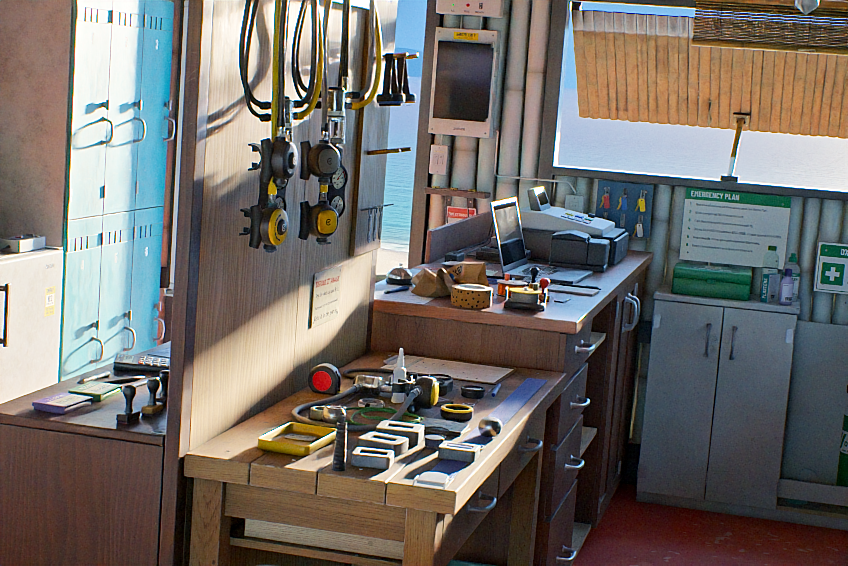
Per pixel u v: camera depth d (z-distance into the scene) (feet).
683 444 18.893
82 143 18.570
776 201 19.149
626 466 20.075
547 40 19.756
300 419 10.522
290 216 11.060
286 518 9.547
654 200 19.645
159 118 20.683
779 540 18.033
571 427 14.417
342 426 9.323
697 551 17.353
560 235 16.965
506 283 14.403
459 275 14.419
